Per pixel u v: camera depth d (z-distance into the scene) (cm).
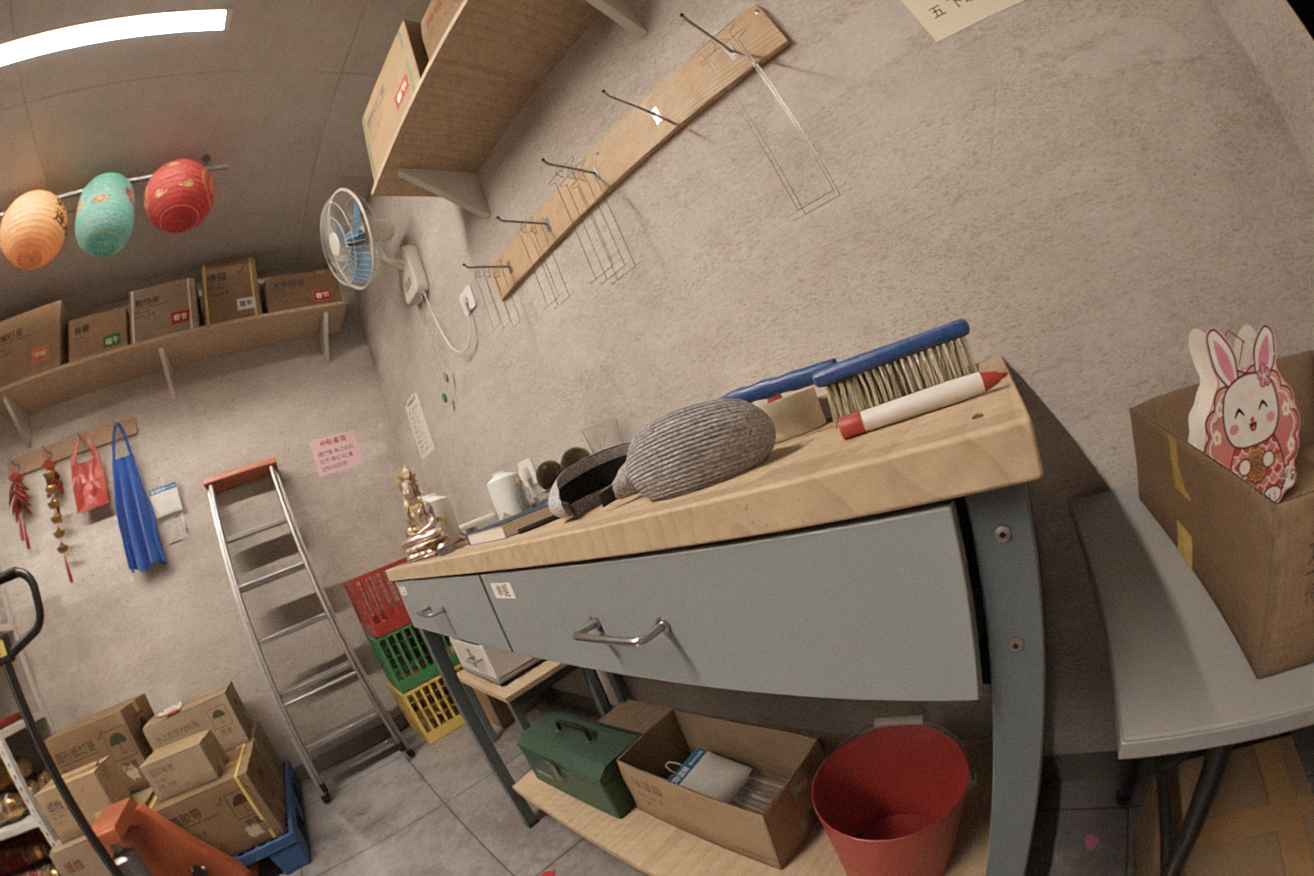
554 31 77.9
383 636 180.8
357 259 156.4
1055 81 30.3
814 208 65.3
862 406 39.5
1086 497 45.8
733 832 63.9
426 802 133.6
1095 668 48.1
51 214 62.7
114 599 127.3
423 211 154.6
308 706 178.8
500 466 161.7
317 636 191.3
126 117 68.5
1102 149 30.2
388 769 164.1
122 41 43.5
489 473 169.3
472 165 120.0
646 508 38.3
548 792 103.4
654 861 70.1
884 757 59.3
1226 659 12.5
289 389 205.1
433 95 85.6
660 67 72.8
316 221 188.1
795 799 62.5
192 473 165.1
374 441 232.4
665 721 97.2
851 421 31.2
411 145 100.1
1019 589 18.5
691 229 83.0
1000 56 34.1
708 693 119.4
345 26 92.6
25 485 100.8
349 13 88.1
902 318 61.8
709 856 67.1
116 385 140.7
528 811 110.8
